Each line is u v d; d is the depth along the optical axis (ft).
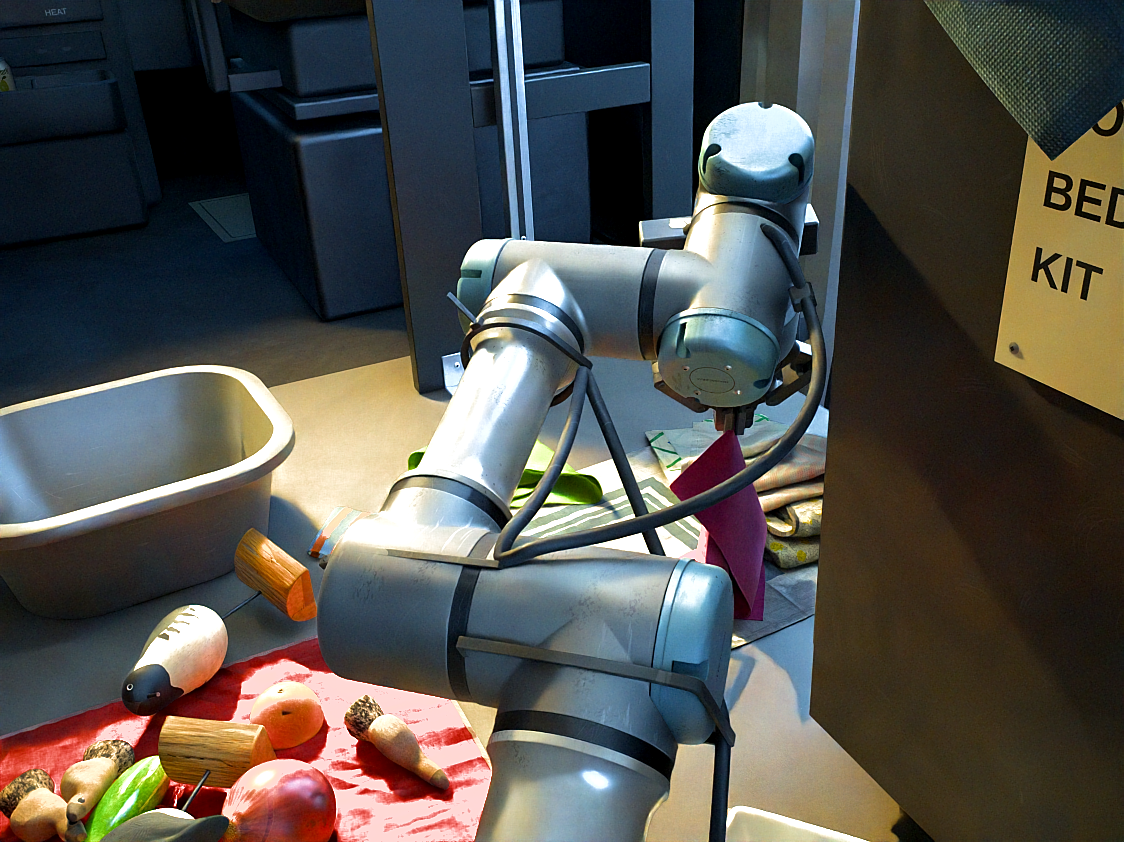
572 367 1.948
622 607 1.417
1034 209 1.530
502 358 1.846
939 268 1.753
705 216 1.985
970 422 1.773
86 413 3.631
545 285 1.937
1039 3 1.234
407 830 2.431
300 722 2.668
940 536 1.907
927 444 1.879
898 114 1.755
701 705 1.389
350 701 2.810
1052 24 1.226
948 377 1.794
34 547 2.970
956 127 1.651
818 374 1.703
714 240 1.928
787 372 2.628
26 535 2.872
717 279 1.875
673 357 1.862
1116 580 1.584
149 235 6.494
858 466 2.071
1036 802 1.853
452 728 2.706
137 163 6.856
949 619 1.940
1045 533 1.685
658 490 3.652
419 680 1.517
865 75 1.802
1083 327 1.503
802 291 1.915
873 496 2.052
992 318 1.676
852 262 1.944
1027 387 1.646
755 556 2.984
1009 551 1.764
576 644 1.403
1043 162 1.498
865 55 1.792
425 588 1.492
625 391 4.344
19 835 2.392
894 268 1.848
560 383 1.948
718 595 1.428
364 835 2.425
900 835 2.364
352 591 1.517
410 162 3.997
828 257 4.912
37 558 2.999
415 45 3.838
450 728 2.706
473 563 1.495
